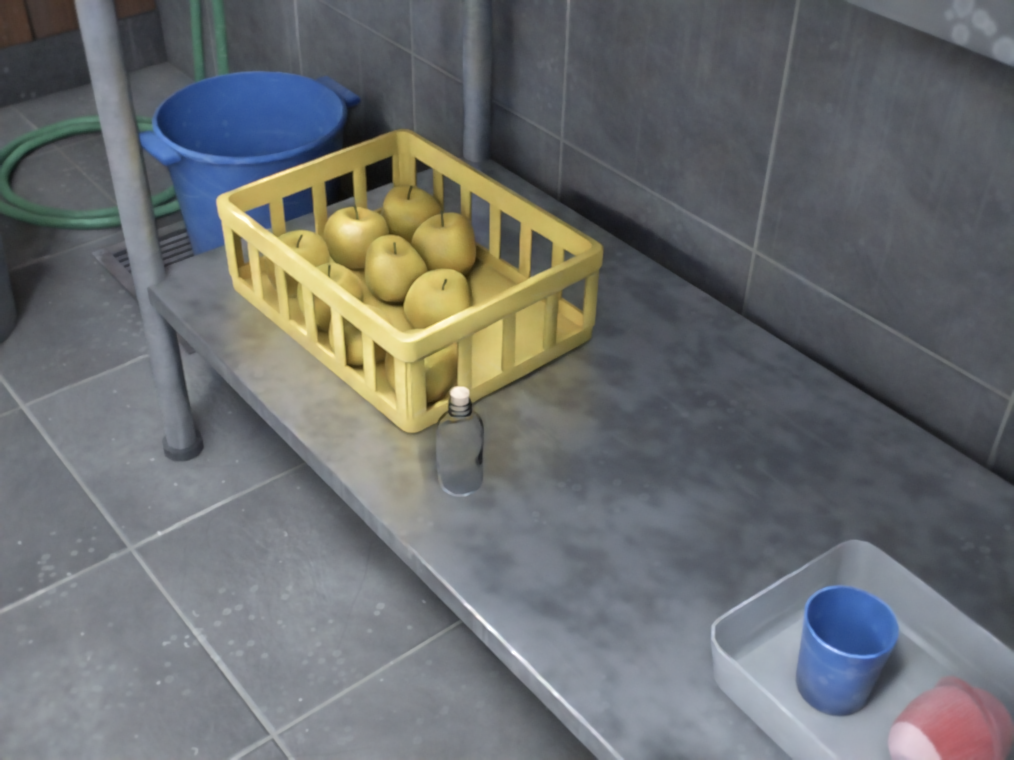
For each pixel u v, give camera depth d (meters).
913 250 1.083
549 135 1.437
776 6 1.098
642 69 1.268
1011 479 1.097
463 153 1.497
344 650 1.211
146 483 1.392
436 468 1.063
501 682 1.184
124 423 1.472
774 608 0.912
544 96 1.416
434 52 1.560
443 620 1.243
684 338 1.216
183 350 1.586
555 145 1.436
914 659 0.904
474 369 1.162
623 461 1.074
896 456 1.084
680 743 0.849
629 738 0.851
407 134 1.315
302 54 1.843
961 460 1.082
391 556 1.310
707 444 1.093
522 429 1.105
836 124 1.096
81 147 2.006
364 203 1.335
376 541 1.327
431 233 1.248
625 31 1.266
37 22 2.079
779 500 1.039
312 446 1.082
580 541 0.998
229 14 1.987
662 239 1.349
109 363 1.562
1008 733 0.809
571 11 1.320
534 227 1.210
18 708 1.152
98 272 1.723
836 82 1.078
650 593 0.955
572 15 1.322
